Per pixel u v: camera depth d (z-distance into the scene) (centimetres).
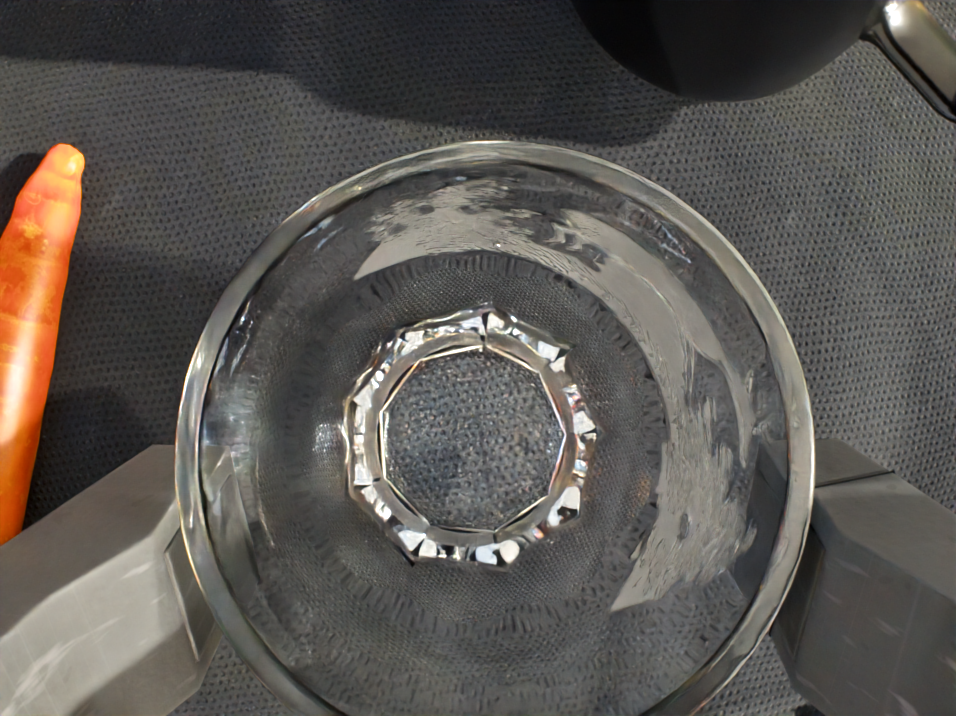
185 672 8.6
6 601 6.8
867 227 17.7
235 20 17.3
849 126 17.9
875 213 17.7
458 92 17.4
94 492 8.6
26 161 16.8
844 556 7.5
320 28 17.4
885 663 7.3
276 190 17.1
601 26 16.0
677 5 13.4
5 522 14.7
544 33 17.7
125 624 7.7
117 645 7.7
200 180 17.0
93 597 7.3
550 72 17.6
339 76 17.3
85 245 16.8
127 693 7.9
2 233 16.7
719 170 17.6
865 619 7.4
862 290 17.5
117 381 16.6
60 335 16.6
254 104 17.2
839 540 7.5
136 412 16.5
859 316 17.5
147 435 16.5
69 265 16.7
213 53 17.2
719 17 13.1
